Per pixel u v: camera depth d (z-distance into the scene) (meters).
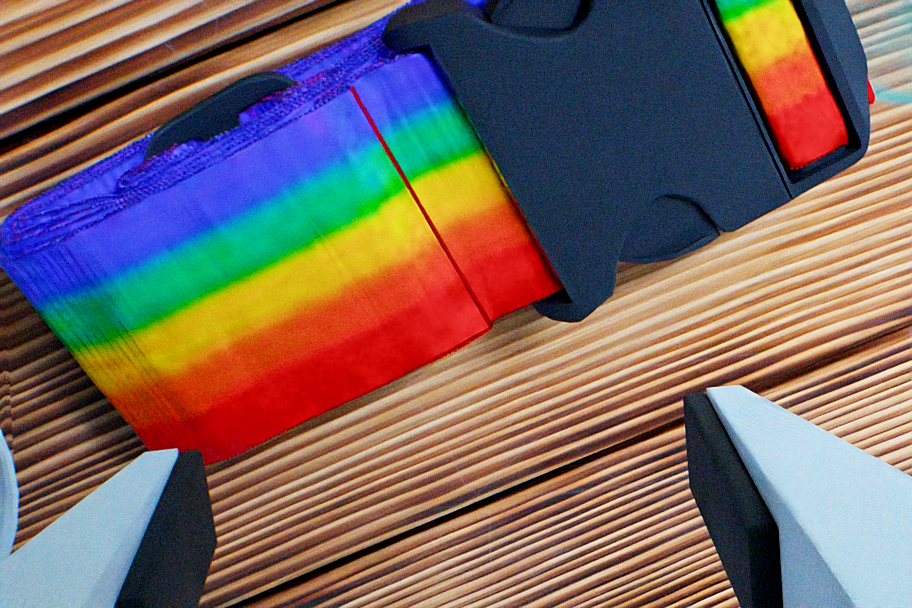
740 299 0.344
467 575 0.358
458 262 0.295
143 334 0.282
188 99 0.288
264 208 0.274
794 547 0.109
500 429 0.342
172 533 0.120
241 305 0.284
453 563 0.355
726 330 0.347
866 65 0.294
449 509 0.348
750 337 0.349
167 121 0.289
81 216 0.270
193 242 0.274
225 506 0.331
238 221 0.274
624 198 0.292
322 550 0.343
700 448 0.135
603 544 0.364
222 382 0.292
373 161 0.278
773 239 0.339
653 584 0.374
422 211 0.286
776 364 0.354
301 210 0.276
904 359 0.364
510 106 0.277
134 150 0.286
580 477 0.355
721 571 0.378
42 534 0.115
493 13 0.270
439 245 0.290
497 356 0.334
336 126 0.271
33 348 0.302
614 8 0.274
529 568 0.362
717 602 0.382
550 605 0.368
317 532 0.341
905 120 0.334
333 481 0.336
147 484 0.126
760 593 0.116
